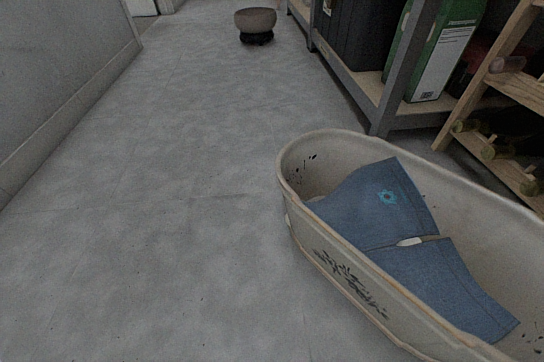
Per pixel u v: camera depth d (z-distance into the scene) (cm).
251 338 38.1
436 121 64.5
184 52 138.3
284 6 215.5
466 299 37.1
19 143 66.2
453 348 25.8
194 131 80.3
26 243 52.4
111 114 91.0
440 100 66.2
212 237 51.4
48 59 78.2
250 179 63.2
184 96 98.9
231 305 41.7
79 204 59.7
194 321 40.2
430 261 41.4
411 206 43.3
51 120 76.2
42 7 77.8
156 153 72.8
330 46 100.7
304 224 37.1
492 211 34.1
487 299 36.3
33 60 72.8
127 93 103.3
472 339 21.8
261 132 78.1
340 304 41.0
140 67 124.5
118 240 51.9
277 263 46.6
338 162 50.0
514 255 33.1
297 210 35.4
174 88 104.7
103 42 108.6
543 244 30.1
